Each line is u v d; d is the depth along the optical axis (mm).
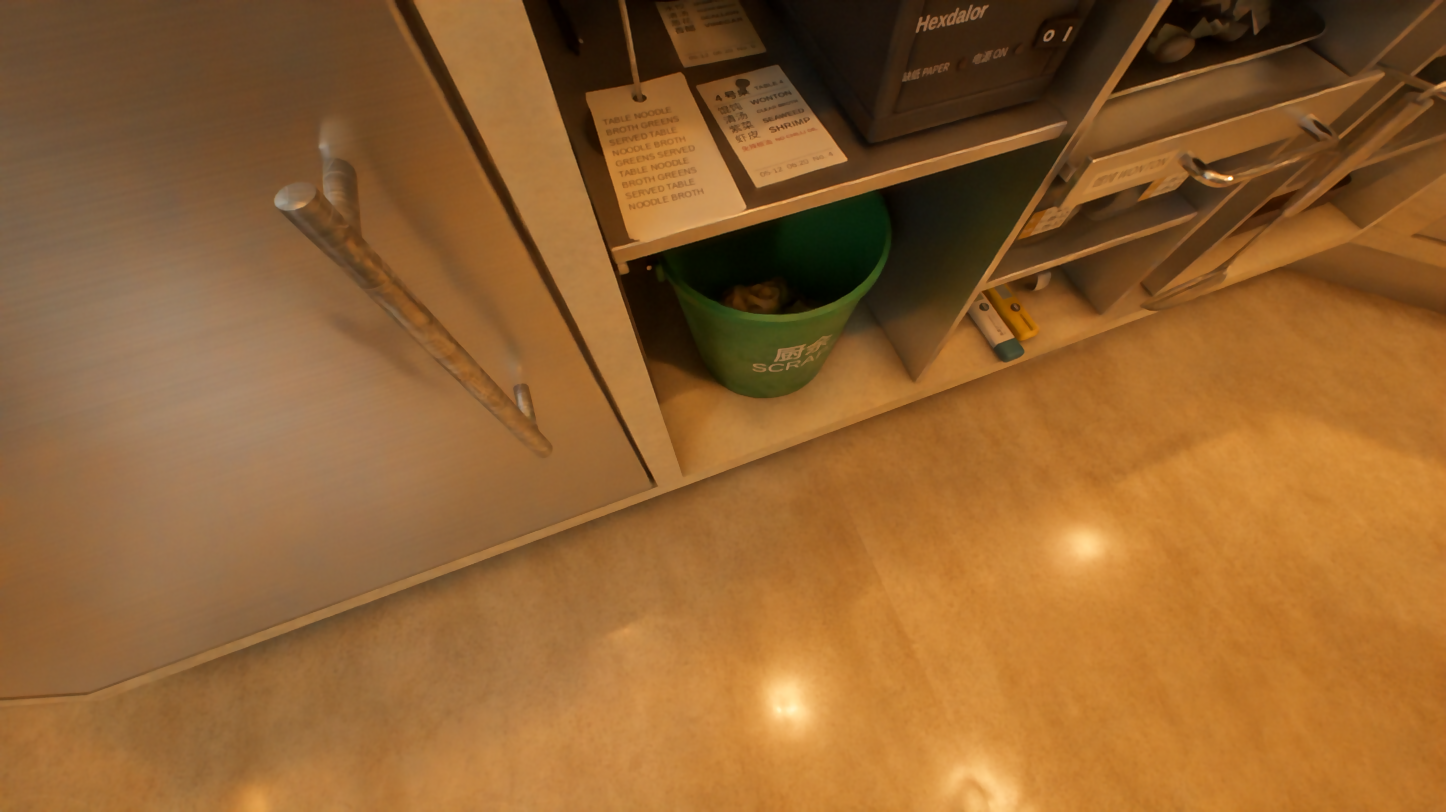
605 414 391
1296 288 867
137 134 149
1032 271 501
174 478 277
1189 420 758
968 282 475
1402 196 703
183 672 607
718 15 377
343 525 388
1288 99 365
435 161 186
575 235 238
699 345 572
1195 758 576
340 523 384
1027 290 698
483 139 205
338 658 615
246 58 144
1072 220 523
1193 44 383
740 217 294
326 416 280
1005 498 705
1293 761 576
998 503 702
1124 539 682
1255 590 655
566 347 305
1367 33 384
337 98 159
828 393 627
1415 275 816
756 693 601
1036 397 773
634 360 343
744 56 357
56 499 259
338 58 151
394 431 313
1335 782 567
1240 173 360
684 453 592
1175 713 595
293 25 142
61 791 557
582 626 632
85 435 232
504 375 306
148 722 585
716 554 670
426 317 195
